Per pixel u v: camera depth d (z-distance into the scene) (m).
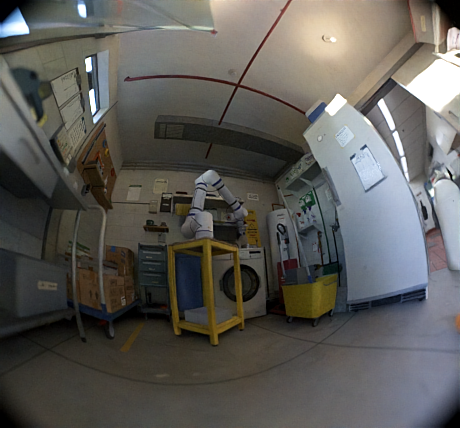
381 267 0.587
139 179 2.272
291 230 2.243
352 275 0.839
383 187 0.607
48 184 0.251
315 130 1.215
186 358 0.592
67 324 0.368
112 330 0.592
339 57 0.521
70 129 0.510
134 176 2.256
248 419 0.111
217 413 0.145
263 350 0.684
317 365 0.335
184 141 2.208
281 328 1.049
